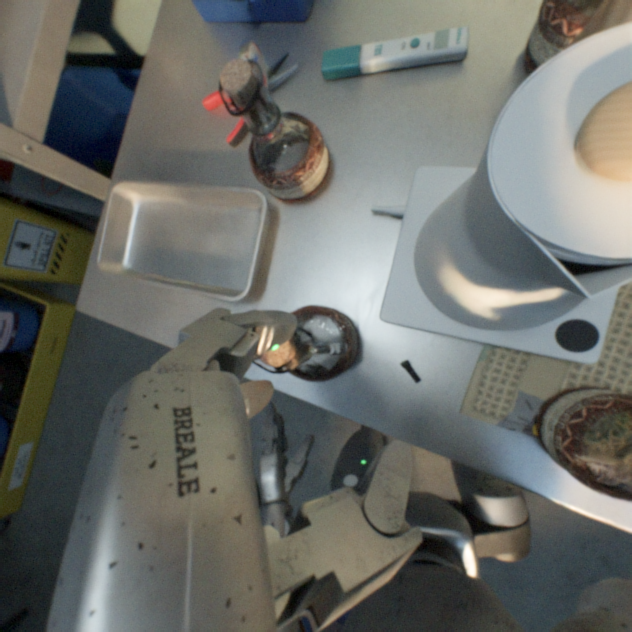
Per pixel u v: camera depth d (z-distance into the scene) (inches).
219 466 2.59
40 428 66.44
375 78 12.62
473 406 11.05
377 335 12.26
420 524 16.02
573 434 8.49
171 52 15.84
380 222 12.37
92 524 2.07
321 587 3.16
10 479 64.10
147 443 2.51
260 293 13.88
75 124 31.98
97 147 34.40
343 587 2.90
